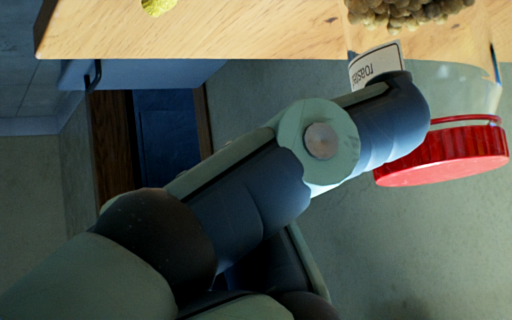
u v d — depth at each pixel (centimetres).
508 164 89.4
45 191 327.7
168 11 41.4
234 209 11.1
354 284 121.8
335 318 10.8
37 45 44.5
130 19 41.7
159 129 291.3
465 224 97.0
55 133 334.2
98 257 10.2
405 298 109.5
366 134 12.4
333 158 12.0
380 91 12.7
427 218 104.1
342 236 124.5
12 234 318.5
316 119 12.0
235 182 11.3
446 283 100.9
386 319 114.0
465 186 96.7
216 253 11.1
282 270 11.6
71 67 139.2
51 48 44.2
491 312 93.1
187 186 11.1
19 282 10.3
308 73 132.0
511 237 89.5
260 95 149.6
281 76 141.2
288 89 139.0
